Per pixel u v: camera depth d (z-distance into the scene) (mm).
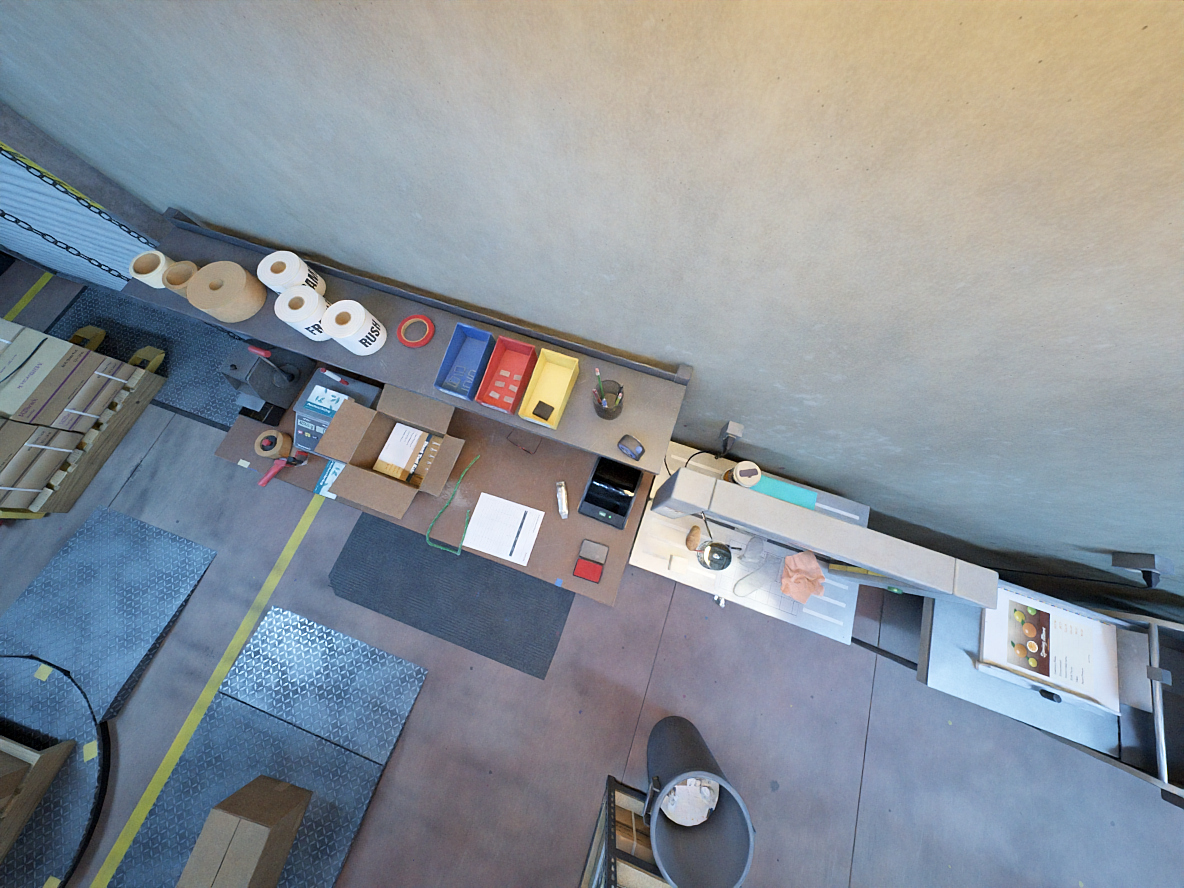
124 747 2056
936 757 1999
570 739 2038
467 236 860
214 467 2493
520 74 498
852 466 1355
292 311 1023
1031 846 1893
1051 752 2001
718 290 748
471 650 2164
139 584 2265
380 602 2239
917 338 691
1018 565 1802
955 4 328
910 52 362
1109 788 1956
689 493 1042
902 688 2089
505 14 443
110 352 2746
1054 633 1323
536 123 553
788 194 525
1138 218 423
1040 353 633
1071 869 1868
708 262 689
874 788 1964
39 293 2897
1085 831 1908
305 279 1089
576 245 765
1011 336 620
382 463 1545
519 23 446
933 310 623
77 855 1882
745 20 379
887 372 808
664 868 1423
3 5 696
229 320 1122
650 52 429
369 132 675
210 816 1713
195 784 1954
